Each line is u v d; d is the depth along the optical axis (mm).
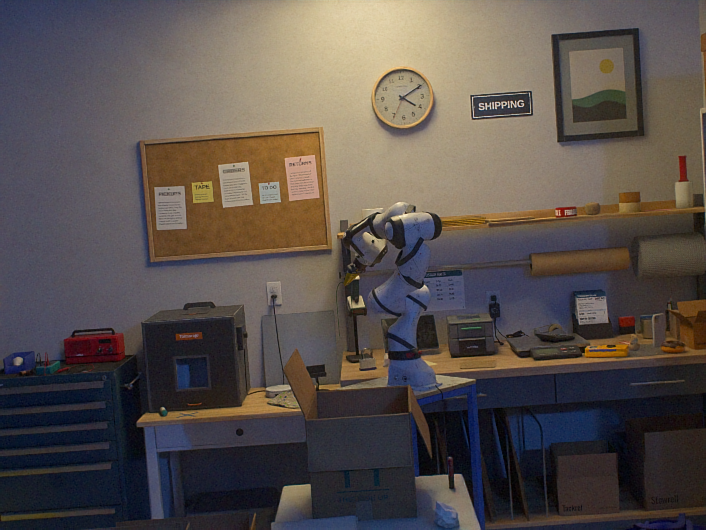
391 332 4081
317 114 5195
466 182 5215
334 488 3160
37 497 4862
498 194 5218
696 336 4597
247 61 5179
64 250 5255
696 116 5182
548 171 5208
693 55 5160
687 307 4772
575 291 5223
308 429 3135
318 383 5003
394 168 5212
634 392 4553
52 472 4818
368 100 5188
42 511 4856
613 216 4951
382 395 3547
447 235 5235
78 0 5163
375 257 4241
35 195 5236
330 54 5173
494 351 4838
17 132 5213
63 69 5188
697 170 5202
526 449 5313
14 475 4821
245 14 5162
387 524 3114
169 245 5235
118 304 5274
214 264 5255
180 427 4714
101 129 5209
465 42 5164
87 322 5282
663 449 4613
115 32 5173
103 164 5222
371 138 5202
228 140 5194
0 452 4813
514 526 4602
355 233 4192
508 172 5210
